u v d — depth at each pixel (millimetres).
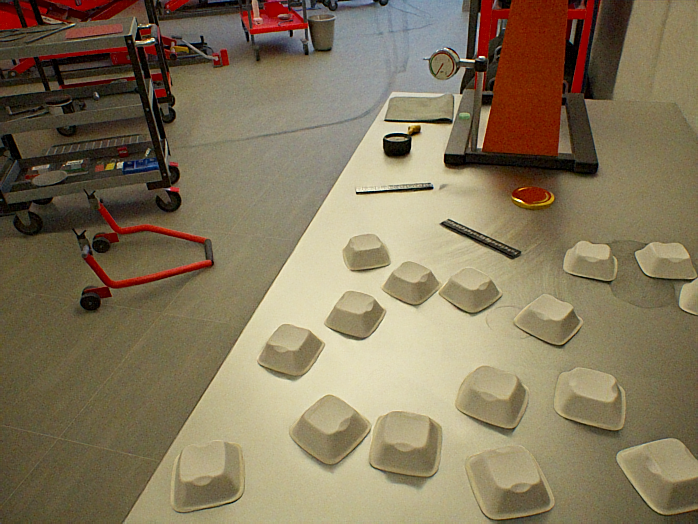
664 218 878
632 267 777
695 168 1014
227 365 657
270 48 5482
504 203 943
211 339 2004
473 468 521
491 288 728
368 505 502
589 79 2759
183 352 1955
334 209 955
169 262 2430
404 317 713
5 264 2482
